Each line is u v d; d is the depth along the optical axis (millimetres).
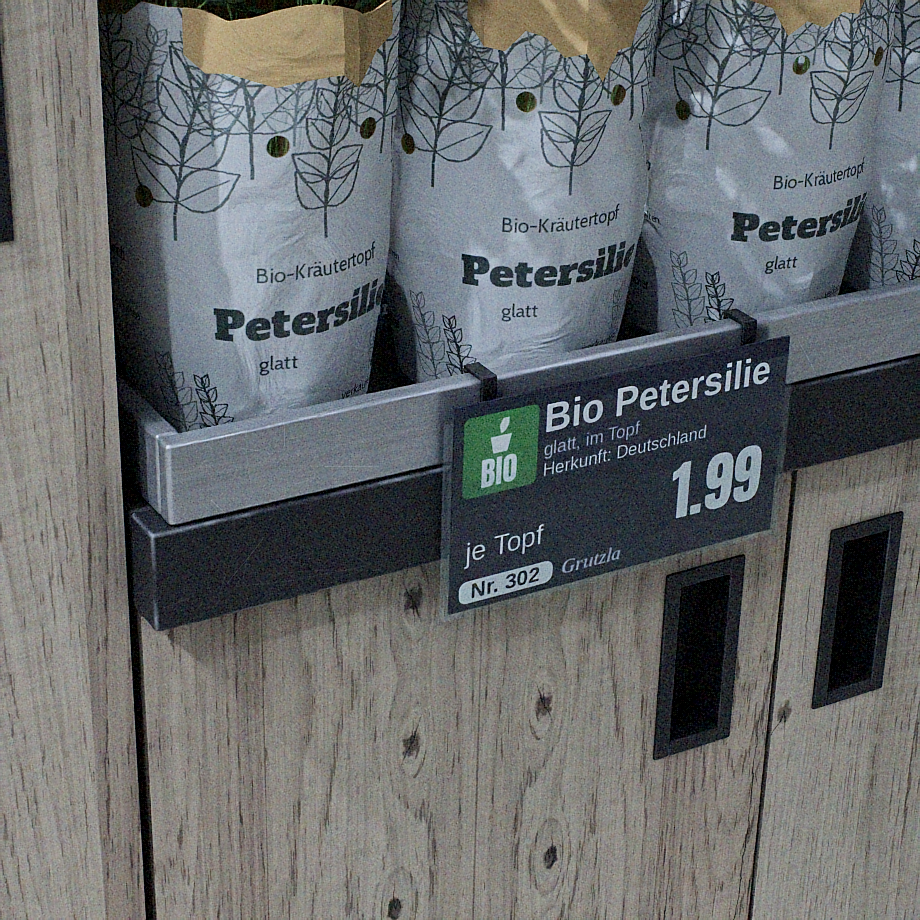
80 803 861
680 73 916
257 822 911
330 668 898
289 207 799
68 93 740
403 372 942
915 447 1025
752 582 1005
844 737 1083
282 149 908
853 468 1009
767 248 940
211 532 817
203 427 851
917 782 1127
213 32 760
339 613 889
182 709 868
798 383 944
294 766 909
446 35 841
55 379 781
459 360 906
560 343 901
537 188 861
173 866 897
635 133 878
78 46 735
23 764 839
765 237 936
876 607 1062
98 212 763
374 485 847
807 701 1058
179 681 861
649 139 940
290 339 830
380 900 965
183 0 837
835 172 934
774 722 1051
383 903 967
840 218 951
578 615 957
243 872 918
